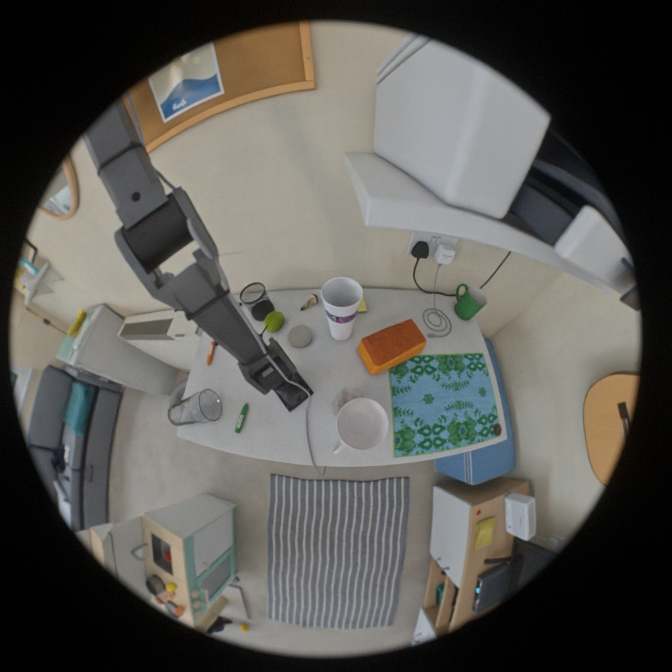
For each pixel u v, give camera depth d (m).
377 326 0.504
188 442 0.992
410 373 0.429
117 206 0.067
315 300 0.545
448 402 0.382
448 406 0.377
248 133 0.190
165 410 1.109
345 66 0.088
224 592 0.393
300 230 0.407
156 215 0.094
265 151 0.228
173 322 0.630
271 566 0.569
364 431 0.366
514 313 0.623
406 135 0.098
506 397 0.637
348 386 0.429
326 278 0.564
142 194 0.076
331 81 0.114
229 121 0.160
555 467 0.278
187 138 0.164
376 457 0.343
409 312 0.520
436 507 0.637
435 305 0.527
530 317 0.545
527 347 0.568
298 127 0.191
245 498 0.820
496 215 0.078
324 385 0.434
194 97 0.095
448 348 0.453
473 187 0.067
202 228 0.123
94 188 0.147
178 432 0.382
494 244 0.097
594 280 0.072
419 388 0.409
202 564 0.345
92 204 0.178
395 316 0.516
